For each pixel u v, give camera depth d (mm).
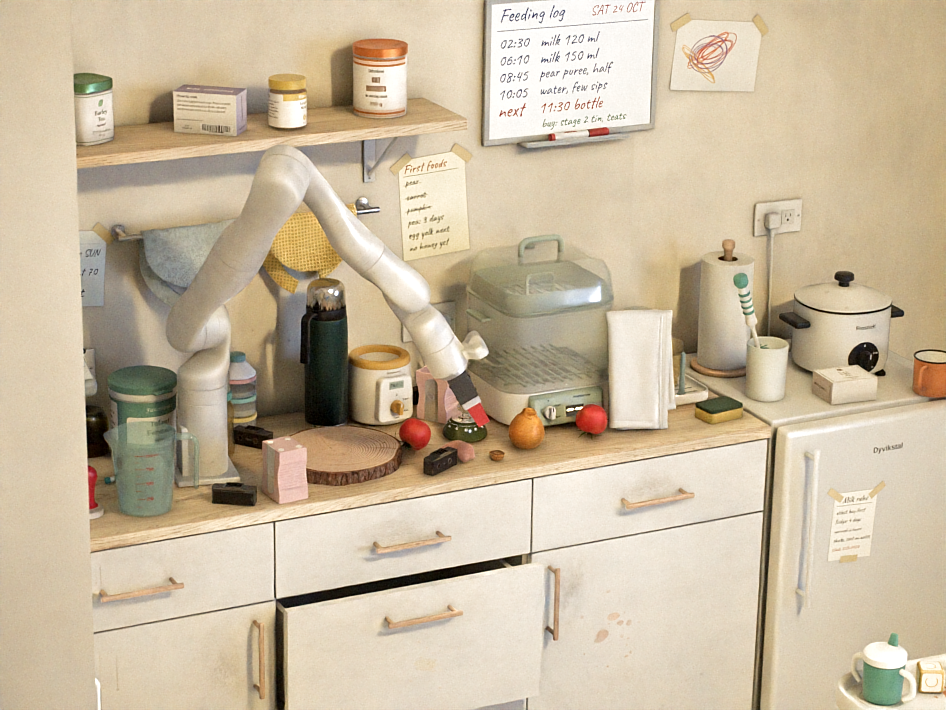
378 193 4937
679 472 4881
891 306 5295
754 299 5423
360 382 4881
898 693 3980
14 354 2326
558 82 5031
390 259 4348
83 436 2382
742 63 5224
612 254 5225
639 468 4835
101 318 4754
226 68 4714
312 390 4846
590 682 4939
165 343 4830
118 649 4446
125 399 4641
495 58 4951
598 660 4931
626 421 4884
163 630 4475
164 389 4649
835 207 5445
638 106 5132
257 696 4605
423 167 4963
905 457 5072
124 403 4647
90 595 2437
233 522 4467
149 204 4728
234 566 4500
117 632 4435
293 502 4529
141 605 4440
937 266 5621
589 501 4806
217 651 4538
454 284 5077
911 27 5391
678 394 5085
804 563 5038
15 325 2317
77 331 2347
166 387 4652
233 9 4685
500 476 4692
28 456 2363
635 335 4890
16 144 2265
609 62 5070
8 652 2416
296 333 4950
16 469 2361
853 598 5124
